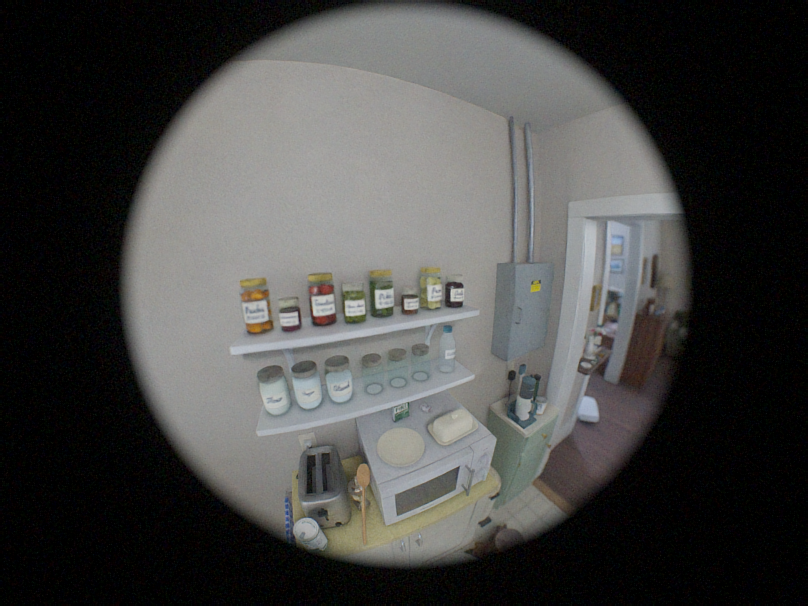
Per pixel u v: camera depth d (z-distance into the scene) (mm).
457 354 1036
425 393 734
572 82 589
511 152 1006
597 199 834
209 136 492
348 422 843
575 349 1064
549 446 1057
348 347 798
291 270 677
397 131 749
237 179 561
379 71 662
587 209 890
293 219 656
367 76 662
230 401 632
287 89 563
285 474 748
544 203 1129
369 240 773
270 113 560
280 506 749
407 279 860
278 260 655
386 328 632
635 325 2121
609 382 2298
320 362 760
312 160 648
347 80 637
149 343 487
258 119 549
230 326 614
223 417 623
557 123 922
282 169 615
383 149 740
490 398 1217
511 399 1224
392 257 820
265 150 581
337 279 745
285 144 603
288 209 644
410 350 917
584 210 905
